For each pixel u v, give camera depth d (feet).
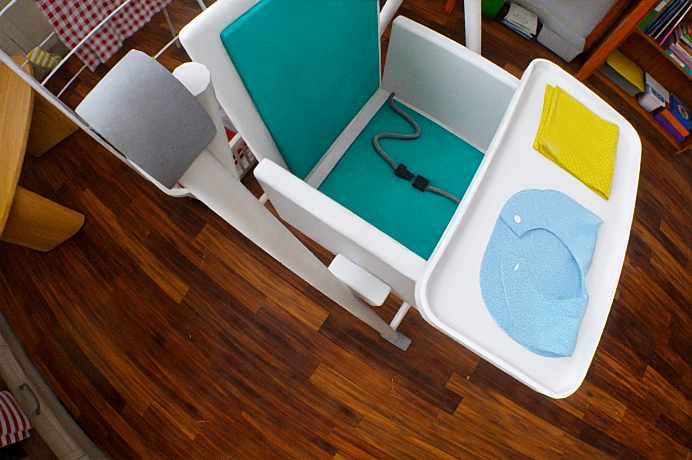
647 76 3.631
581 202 1.114
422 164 1.837
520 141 1.179
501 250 1.038
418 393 2.963
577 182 1.139
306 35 1.048
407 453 2.780
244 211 0.700
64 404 2.710
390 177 1.807
